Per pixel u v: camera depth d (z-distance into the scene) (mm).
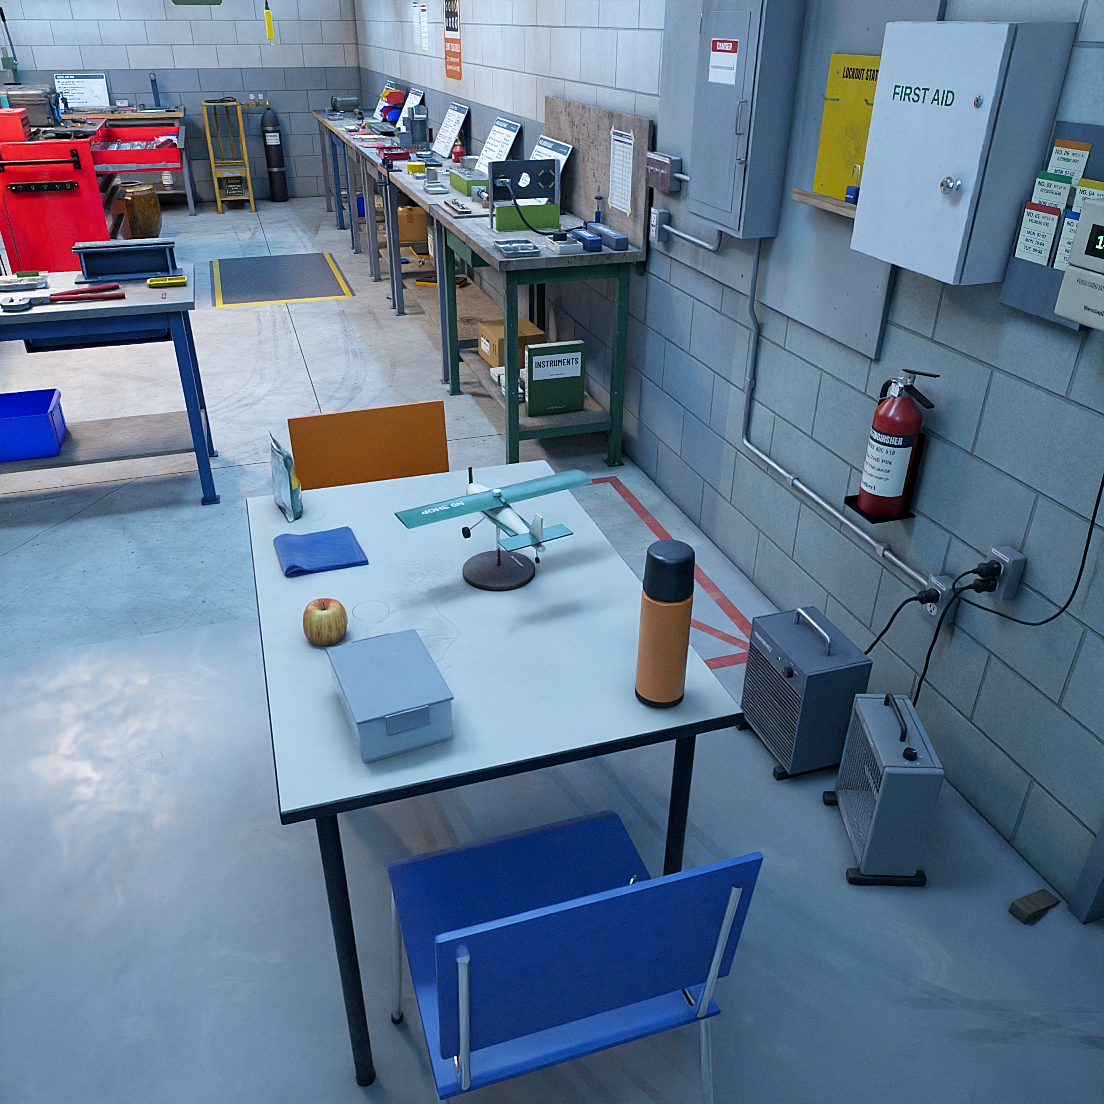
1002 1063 1727
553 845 1596
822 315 2544
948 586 2200
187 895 2052
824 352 2592
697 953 1210
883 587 2497
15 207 5558
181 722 2554
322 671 1532
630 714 1440
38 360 5227
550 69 4301
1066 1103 1664
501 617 1671
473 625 1649
